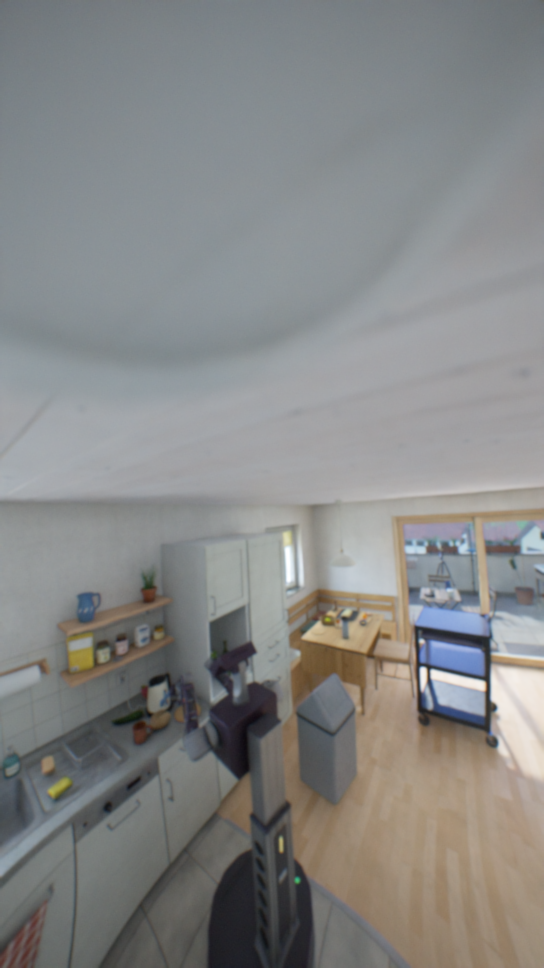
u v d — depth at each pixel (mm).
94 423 339
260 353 89
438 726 2264
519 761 1741
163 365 87
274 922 844
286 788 1799
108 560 1769
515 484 2170
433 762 1889
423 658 2449
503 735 2020
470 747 1968
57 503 1538
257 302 64
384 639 3517
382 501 4102
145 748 1306
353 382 274
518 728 2058
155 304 59
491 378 267
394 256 65
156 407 307
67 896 863
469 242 117
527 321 174
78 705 1461
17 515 1354
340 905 1088
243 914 953
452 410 363
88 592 1567
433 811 1501
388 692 2859
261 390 283
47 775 1074
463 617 2479
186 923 1053
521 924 1003
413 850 1291
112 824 1041
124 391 105
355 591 4238
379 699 2757
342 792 1696
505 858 1191
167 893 1154
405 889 1124
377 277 71
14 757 1080
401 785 1732
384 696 2798
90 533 1688
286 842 939
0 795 995
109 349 73
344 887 1157
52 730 1317
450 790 1628
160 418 345
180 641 1934
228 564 2020
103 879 964
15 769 1064
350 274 63
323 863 1276
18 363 74
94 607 1531
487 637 2044
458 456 725
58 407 281
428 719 2282
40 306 52
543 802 1420
